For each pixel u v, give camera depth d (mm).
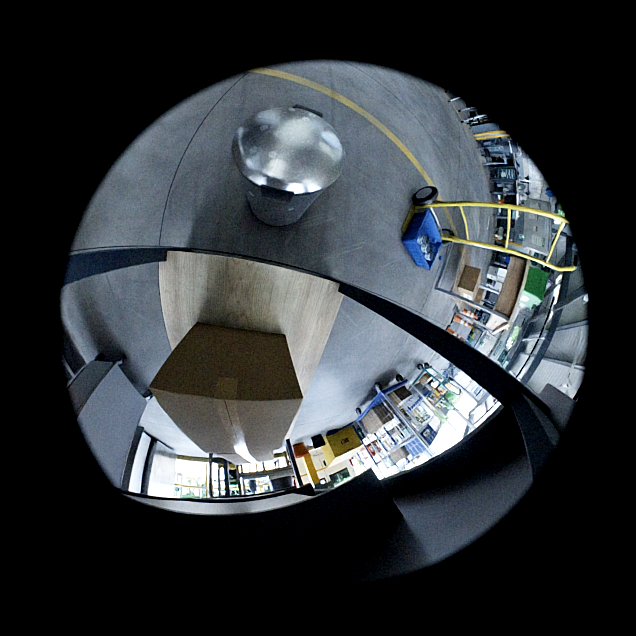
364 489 132
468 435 108
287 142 102
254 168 123
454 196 668
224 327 400
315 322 556
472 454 80
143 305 308
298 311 501
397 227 665
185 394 157
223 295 361
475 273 841
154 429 560
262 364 332
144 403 359
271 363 350
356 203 517
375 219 595
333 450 1828
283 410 283
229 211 350
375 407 1466
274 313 466
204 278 309
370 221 592
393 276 847
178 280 267
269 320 471
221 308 376
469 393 5629
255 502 189
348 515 85
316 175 164
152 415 510
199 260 278
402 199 570
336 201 485
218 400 192
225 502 173
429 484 111
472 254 1379
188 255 253
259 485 1240
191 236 325
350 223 566
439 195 620
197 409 181
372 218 586
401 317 271
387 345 1245
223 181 268
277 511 78
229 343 345
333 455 1752
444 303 1490
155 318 368
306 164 142
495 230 1895
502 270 2210
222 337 352
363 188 480
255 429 290
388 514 80
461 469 81
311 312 526
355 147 331
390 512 83
